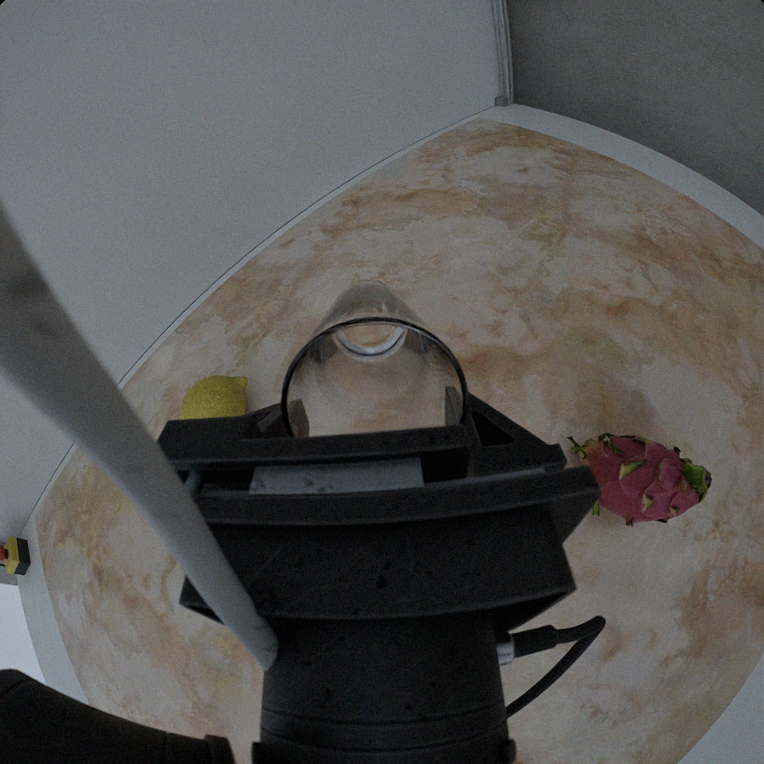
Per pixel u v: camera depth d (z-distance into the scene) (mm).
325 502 63
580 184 454
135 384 488
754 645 115
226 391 348
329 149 522
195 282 520
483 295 390
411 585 52
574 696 176
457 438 74
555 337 342
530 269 392
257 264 534
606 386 303
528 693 75
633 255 365
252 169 456
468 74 559
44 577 356
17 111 131
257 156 446
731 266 312
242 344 452
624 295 342
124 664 263
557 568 50
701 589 180
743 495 200
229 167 427
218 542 60
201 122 343
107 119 242
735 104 266
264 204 518
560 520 65
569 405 306
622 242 379
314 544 60
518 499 59
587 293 357
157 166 345
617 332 325
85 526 383
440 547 57
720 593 168
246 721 218
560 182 465
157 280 463
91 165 269
